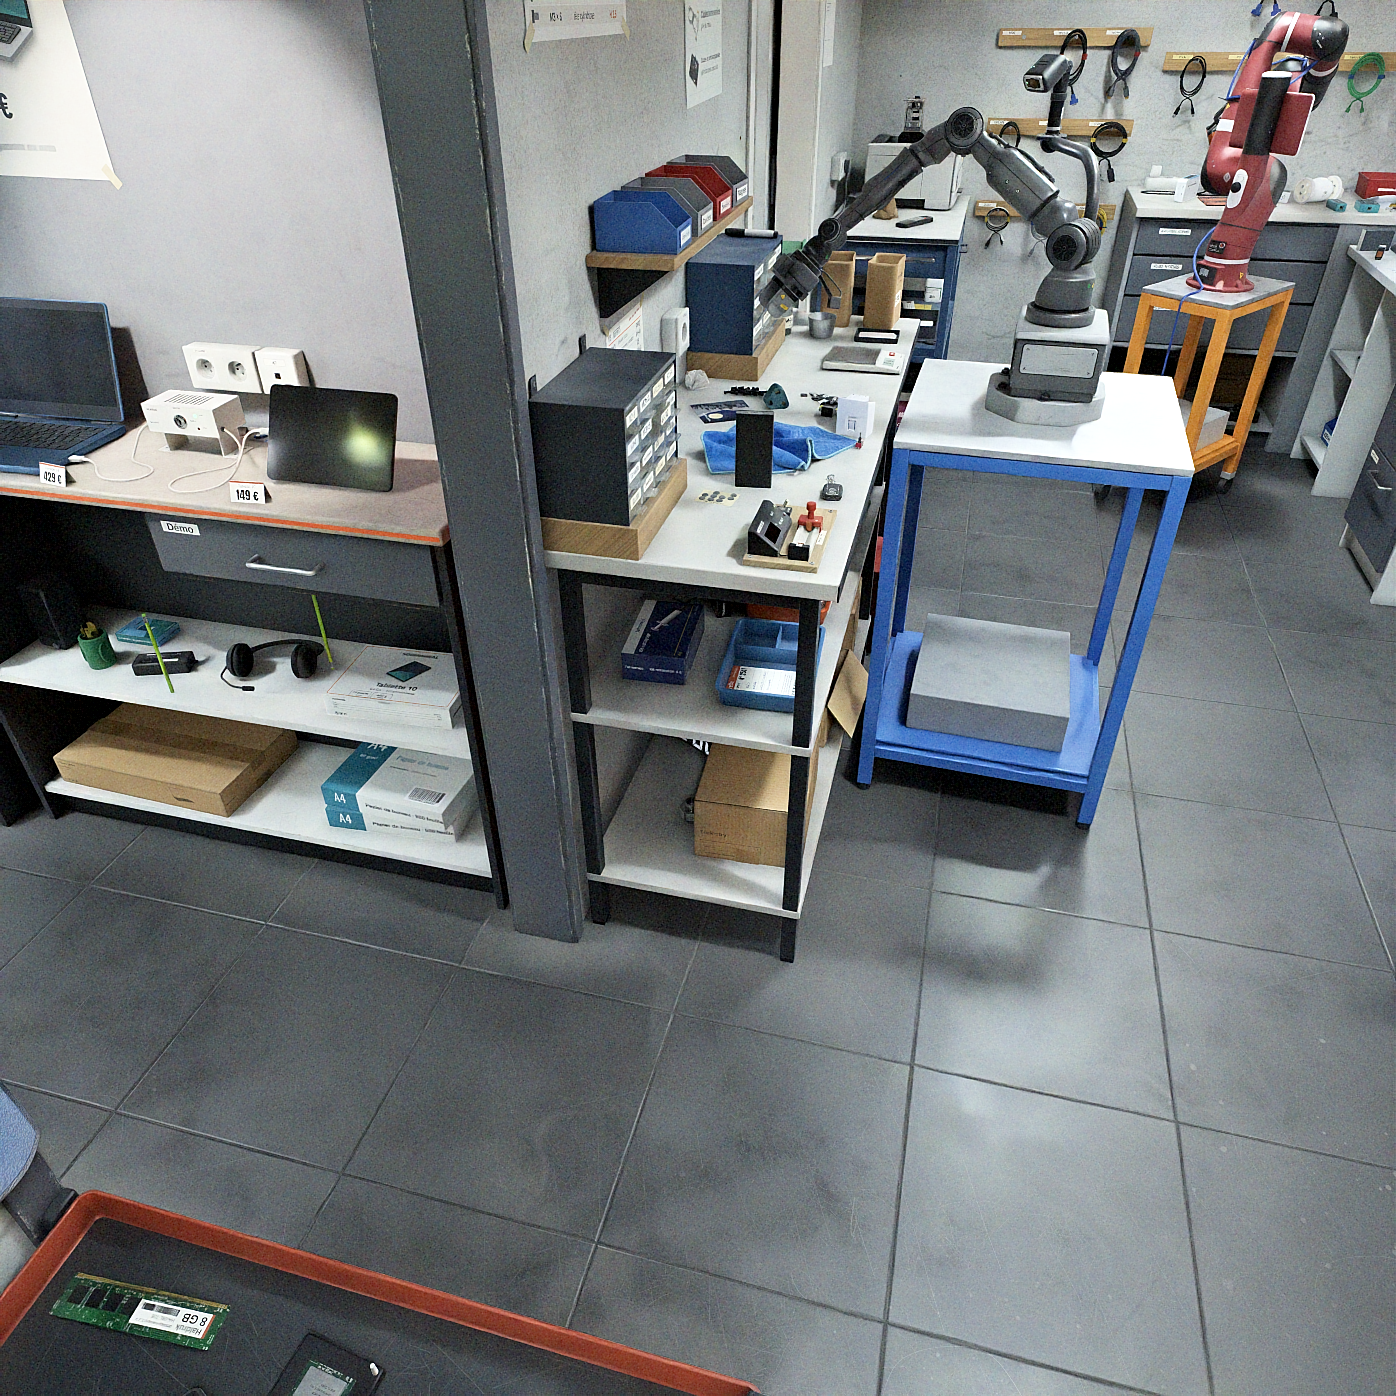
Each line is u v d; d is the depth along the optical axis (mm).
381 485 1736
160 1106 1799
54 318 1948
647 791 2252
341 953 2079
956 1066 1845
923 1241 1590
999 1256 1570
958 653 2510
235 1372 736
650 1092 1810
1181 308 3327
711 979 2013
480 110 1233
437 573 1710
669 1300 1524
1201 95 3988
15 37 1721
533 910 2063
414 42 1205
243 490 1727
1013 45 4037
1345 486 3787
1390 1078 1814
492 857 2081
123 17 1659
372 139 1665
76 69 1726
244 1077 1845
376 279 1800
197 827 2358
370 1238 1605
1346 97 3876
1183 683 2831
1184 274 3912
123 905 2195
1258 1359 1449
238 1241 789
